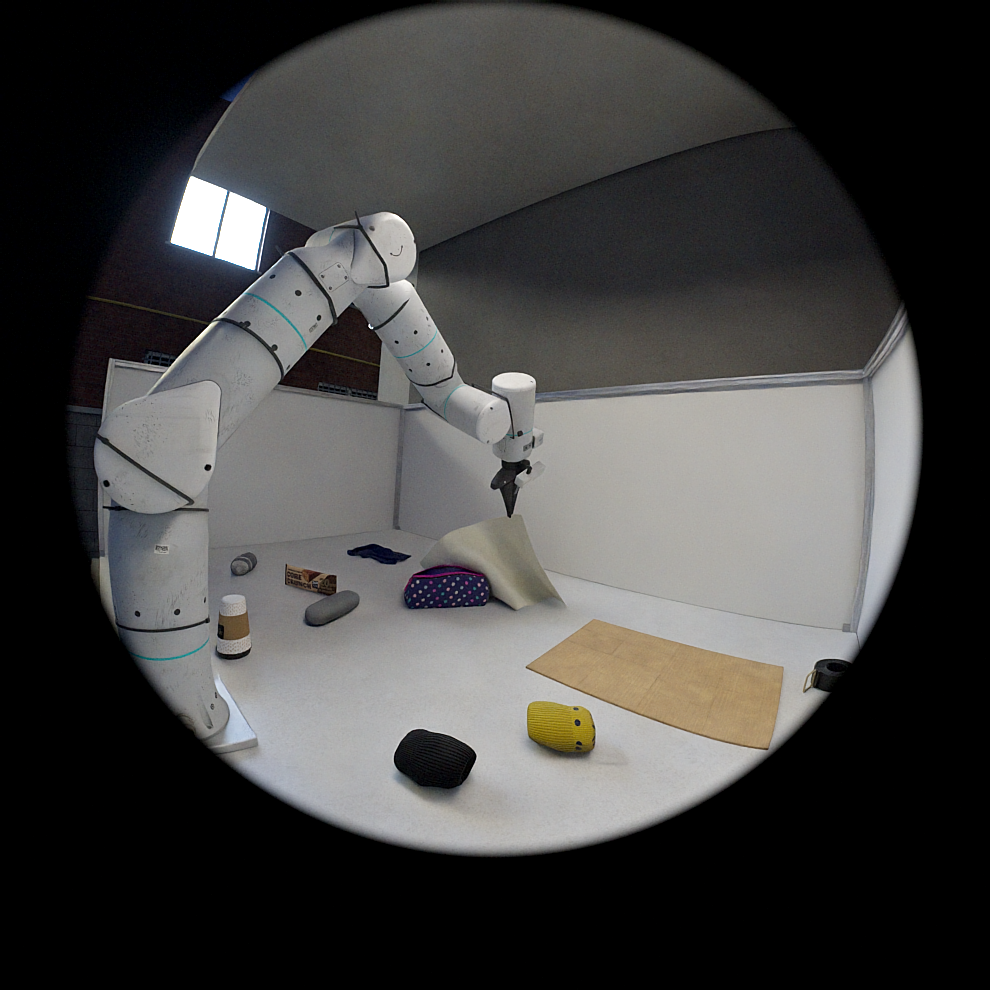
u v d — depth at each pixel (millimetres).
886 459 635
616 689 596
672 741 463
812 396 859
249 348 397
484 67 1026
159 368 1132
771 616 866
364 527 1760
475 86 1101
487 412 738
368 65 1006
